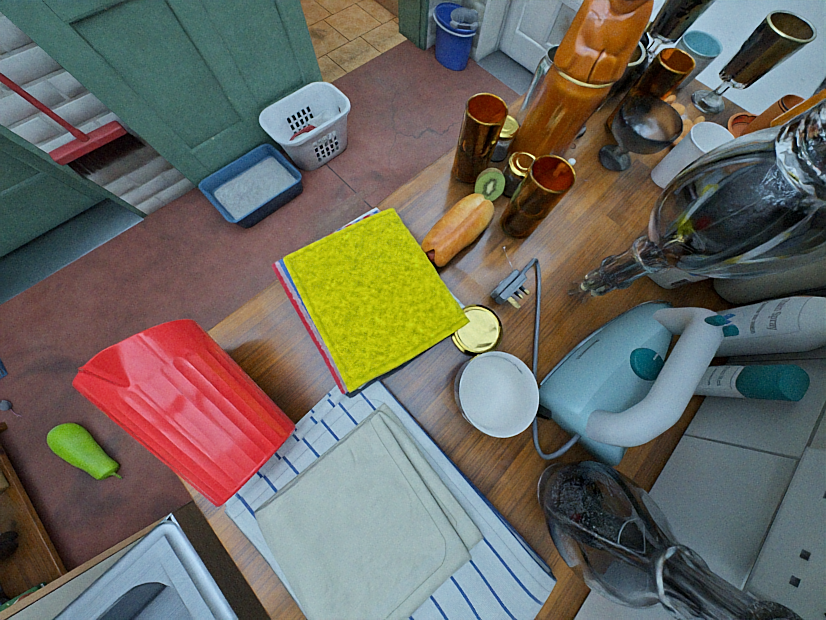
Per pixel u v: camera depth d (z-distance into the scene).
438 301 0.394
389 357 0.362
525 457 0.361
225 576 0.342
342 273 0.399
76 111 1.005
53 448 1.012
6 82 0.825
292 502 0.302
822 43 0.799
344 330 0.374
